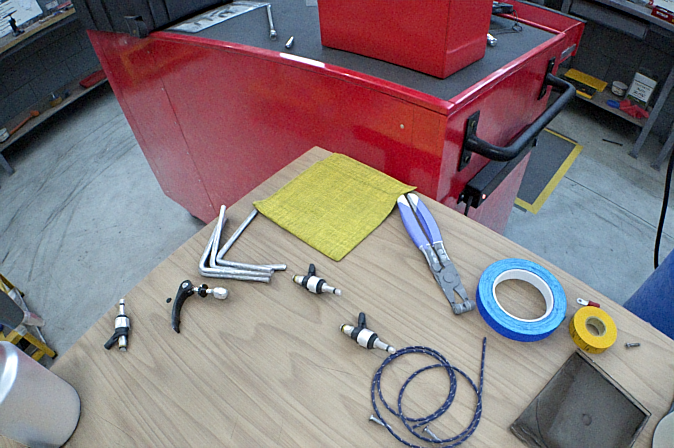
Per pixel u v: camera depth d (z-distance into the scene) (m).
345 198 0.576
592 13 1.696
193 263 0.518
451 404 0.418
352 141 0.669
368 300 0.486
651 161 2.180
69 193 2.004
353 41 0.596
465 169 0.685
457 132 0.565
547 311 0.462
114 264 1.681
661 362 0.442
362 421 0.408
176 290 0.494
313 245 0.527
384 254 0.524
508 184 1.031
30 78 2.314
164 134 1.176
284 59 0.602
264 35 0.697
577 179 2.014
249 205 0.577
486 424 0.406
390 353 0.449
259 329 0.464
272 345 0.453
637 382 0.428
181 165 1.281
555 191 1.946
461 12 0.479
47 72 2.413
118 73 1.048
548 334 0.454
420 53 0.544
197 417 0.405
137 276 1.639
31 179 2.136
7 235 1.840
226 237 0.543
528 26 0.758
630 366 0.439
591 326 0.469
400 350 0.447
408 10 0.493
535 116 0.884
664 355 0.447
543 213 1.851
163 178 1.529
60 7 1.971
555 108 0.681
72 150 2.282
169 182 1.513
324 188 0.588
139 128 1.289
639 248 1.753
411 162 0.620
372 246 0.531
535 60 0.661
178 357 0.443
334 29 0.596
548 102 2.494
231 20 0.781
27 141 2.461
